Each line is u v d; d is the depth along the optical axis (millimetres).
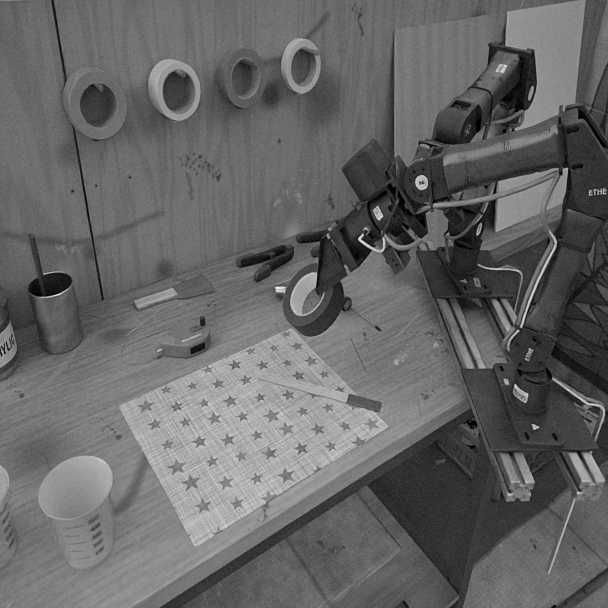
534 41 1883
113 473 983
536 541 1997
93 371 1175
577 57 2034
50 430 1053
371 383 1167
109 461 1002
